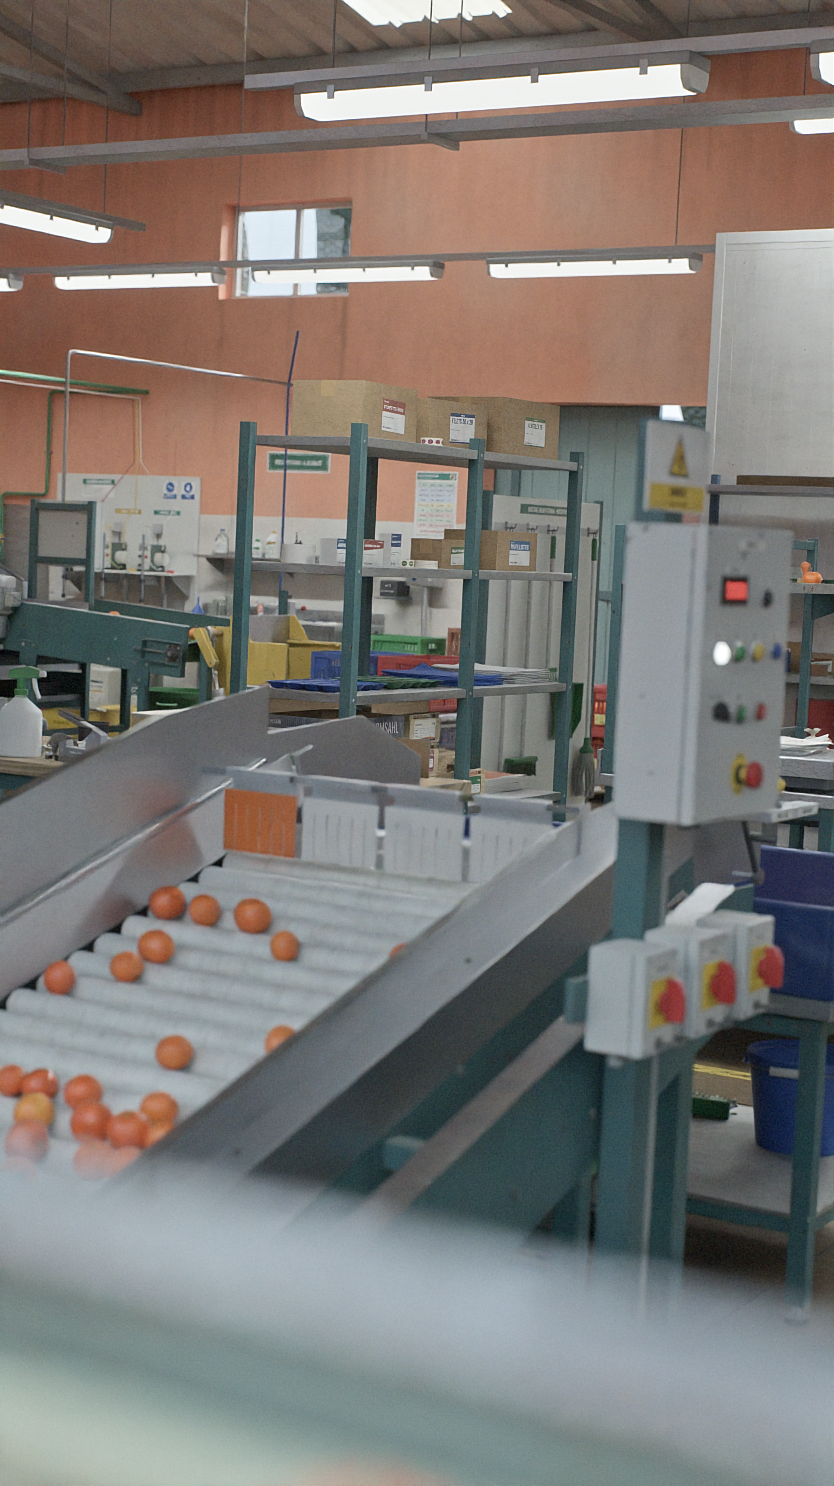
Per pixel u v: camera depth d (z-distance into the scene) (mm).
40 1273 414
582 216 14279
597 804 13052
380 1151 3127
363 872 4010
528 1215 3099
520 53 6245
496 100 6265
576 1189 3691
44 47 15096
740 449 10161
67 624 12322
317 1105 2992
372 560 7265
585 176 14254
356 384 7067
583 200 14270
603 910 3666
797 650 9942
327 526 15389
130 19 14811
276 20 14495
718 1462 345
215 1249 411
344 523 15317
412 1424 373
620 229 14147
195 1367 396
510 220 14546
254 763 4236
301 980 3635
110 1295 406
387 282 15048
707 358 13885
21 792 3697
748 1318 386
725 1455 344
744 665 3128
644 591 3039
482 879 3825
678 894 3901
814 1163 4220
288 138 9487
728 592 3048
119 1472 386
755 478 9655
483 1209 2986
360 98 6473
